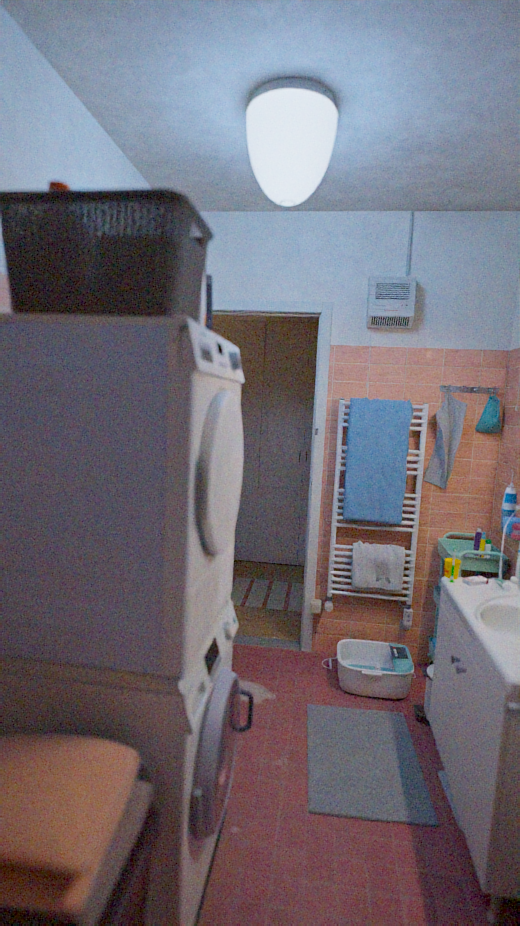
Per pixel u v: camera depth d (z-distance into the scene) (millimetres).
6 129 1468
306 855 1695
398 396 2867
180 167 2364
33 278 1112
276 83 1683
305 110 1680
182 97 1810
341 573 2937
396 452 2781
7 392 1164
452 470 2871
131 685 1202
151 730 1207
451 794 1963
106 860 919
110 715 1219
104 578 1180
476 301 2762
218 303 2939
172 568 1155
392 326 2778
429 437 2868
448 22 1399
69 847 848
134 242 1066
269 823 1817
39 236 1092
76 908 802
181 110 1893
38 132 1622
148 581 1166
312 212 2830
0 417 1172
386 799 1944
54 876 840
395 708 2551
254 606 3731
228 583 1675
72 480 1163
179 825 1226
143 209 1049
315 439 2948
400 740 2295
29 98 1565
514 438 2603
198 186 2567
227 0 1359
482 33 1433
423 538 2936
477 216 2714
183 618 1165
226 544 1435
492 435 2820
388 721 2431
